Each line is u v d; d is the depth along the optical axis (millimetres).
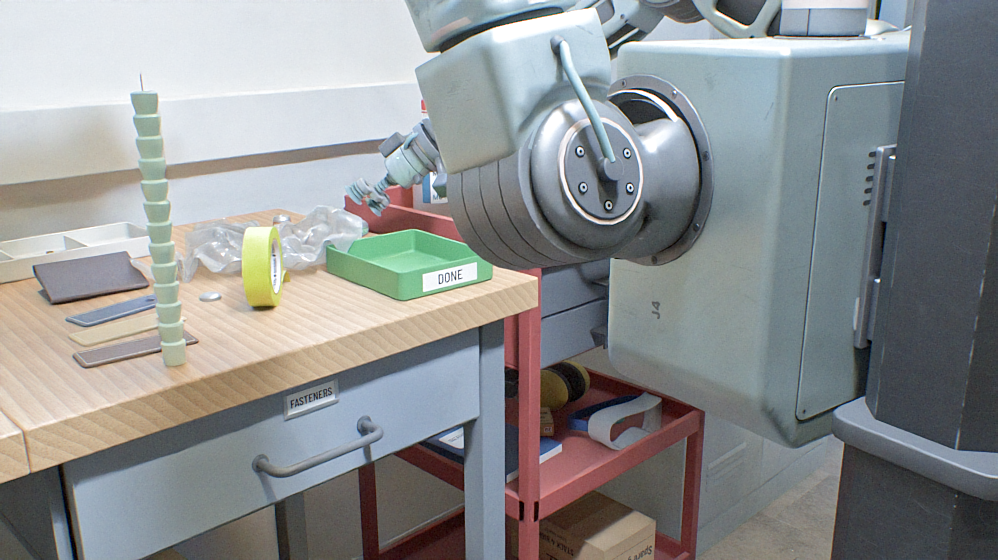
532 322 1263
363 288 1071
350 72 1649
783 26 668
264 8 1503
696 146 577
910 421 560
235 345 888
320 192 1656
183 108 1389
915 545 556
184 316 973
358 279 1079
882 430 565
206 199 1499
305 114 1545
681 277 608
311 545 1813
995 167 491
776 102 523
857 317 617
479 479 1172
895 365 561
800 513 2196
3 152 1222
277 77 1546
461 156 556
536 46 516
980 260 507
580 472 1437
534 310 1261
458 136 551
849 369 628
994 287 508
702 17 1051
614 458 1483
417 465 1530
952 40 498
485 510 1180
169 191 1450
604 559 1603
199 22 1428
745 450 2082
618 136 537
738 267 566
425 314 991
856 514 587
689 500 1712
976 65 490
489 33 505
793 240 556
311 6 1564
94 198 1368
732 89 546
